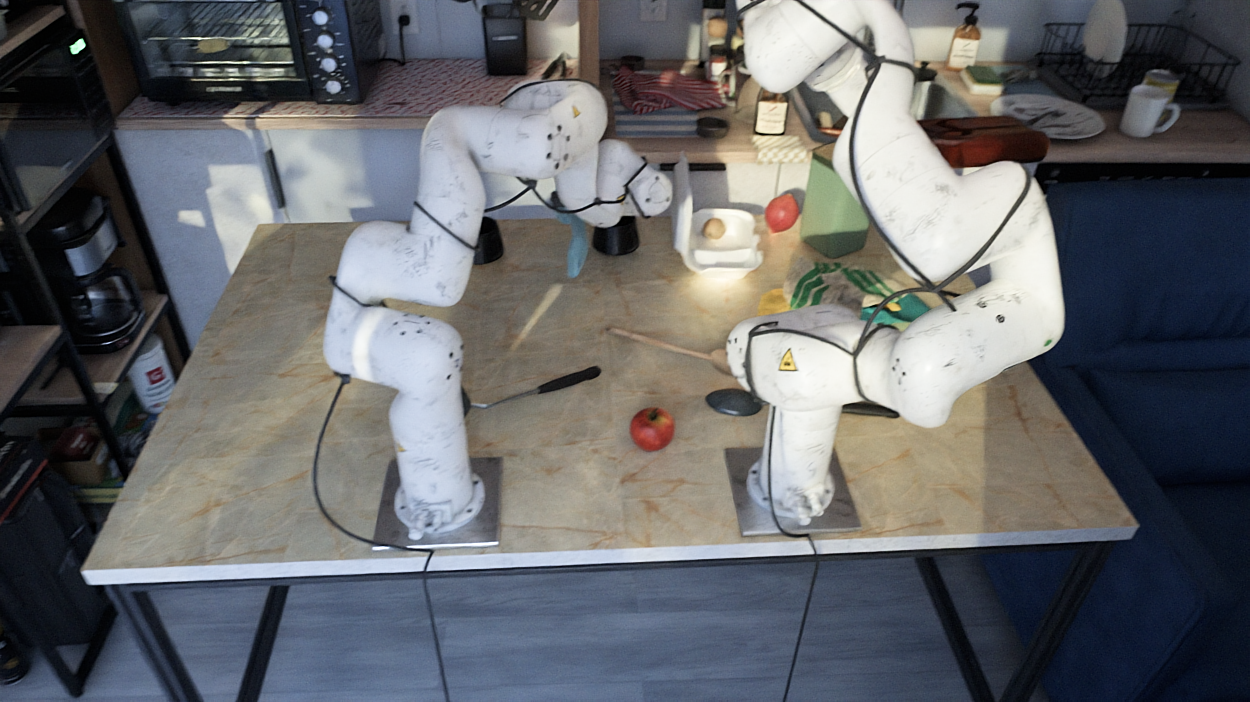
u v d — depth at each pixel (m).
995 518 1.281
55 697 1.902
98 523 2.080
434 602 2.118
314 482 1.092
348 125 2.072
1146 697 1.576
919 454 1.383
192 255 2.282
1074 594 1.385
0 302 2.007
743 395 1.456
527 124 1.091
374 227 1.097
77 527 1.997
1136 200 1.753
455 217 1.075
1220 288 1.787
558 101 1.178
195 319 2.406
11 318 2.035
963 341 0.813
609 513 1.275
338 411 1.436
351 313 1.093
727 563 1.275
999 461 1.374
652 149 1.963
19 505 1.758
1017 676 1.560
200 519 1.250
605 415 1.441
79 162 1.932
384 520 1.245
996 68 2.407
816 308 1.125
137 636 1.286
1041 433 1.427
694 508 1.285
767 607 2.125
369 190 2.193
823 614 2.112
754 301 1.709
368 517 1.259
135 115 2.051
